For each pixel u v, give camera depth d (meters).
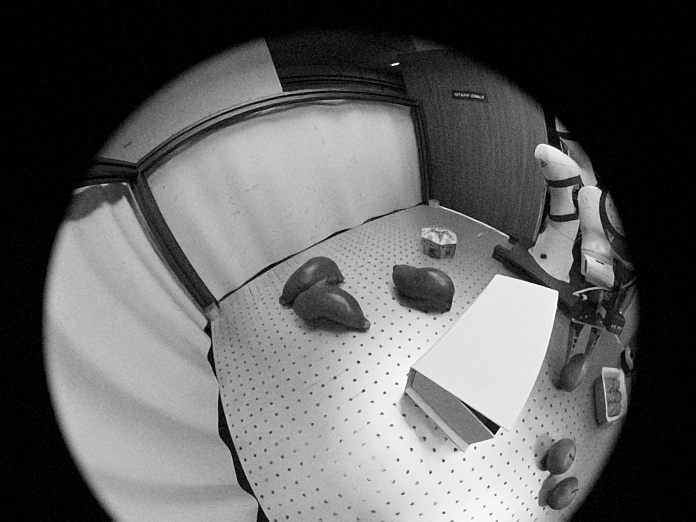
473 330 0.217
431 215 0.685
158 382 0.200
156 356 0.215
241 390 0.355
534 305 0.182
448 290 0.331
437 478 0.194
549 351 0.239
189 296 0.489
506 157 0.453
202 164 0.292
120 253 0.166
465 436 0.207
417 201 0.791
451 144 0.673
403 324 0.377
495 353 0.173
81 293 0.061
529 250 0.372
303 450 0.264
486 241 0.511
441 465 0.205
